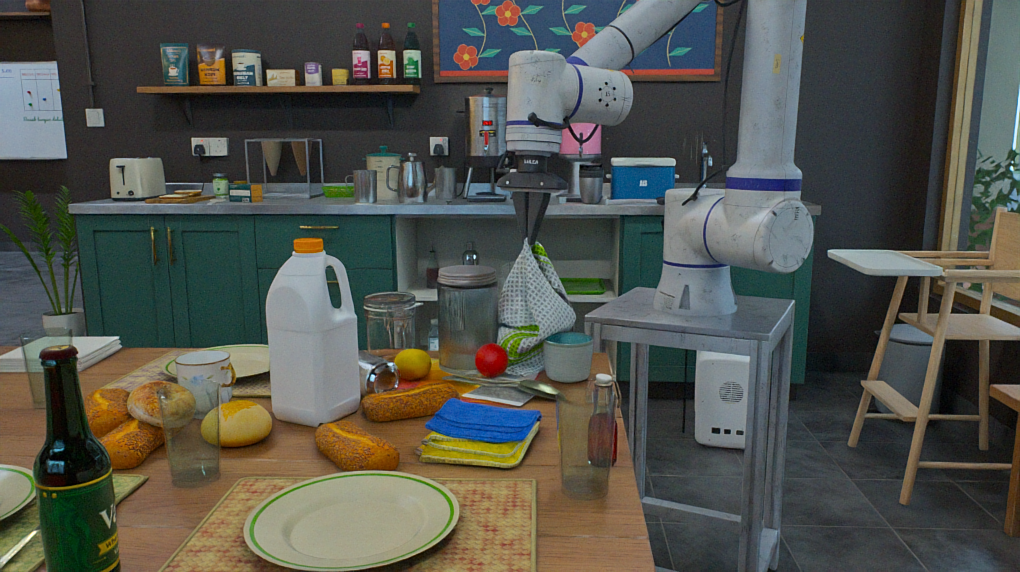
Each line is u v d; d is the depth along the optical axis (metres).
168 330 3.528
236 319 3.510
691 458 2.886
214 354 1.214
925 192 3.595
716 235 1.720
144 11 3.794
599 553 0.789
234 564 0.763
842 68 3.682
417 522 0.840
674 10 1.622
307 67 3.673
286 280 1.104
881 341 2.830
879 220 3.805
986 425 2.888
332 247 3.418
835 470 2.779
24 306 5.534
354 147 3.867
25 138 7.984
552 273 1.404
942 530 2.354
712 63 3.692
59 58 3.858
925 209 3.594
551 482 0.951
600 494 0.919
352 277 3.439
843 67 3.681
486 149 3.477
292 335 1.111
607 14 3.674
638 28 1.584
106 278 3.505
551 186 1.353
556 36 3.704
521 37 3.713
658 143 3.789
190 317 3.519
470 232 3.897
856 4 3.626
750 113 1.640
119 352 1.535
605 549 0.796
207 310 3.509
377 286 3.441
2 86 7.896
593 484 0.945
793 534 2.333
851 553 2.225
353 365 1.173
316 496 0.880
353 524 0.838
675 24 1.726
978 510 2.479
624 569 0.759
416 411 1.164
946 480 2.696
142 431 1.031
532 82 1.335
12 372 1.406
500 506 0.881
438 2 3.700
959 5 3.419
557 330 1.351
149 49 3.827
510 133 1.366
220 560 0.770
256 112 3.859
